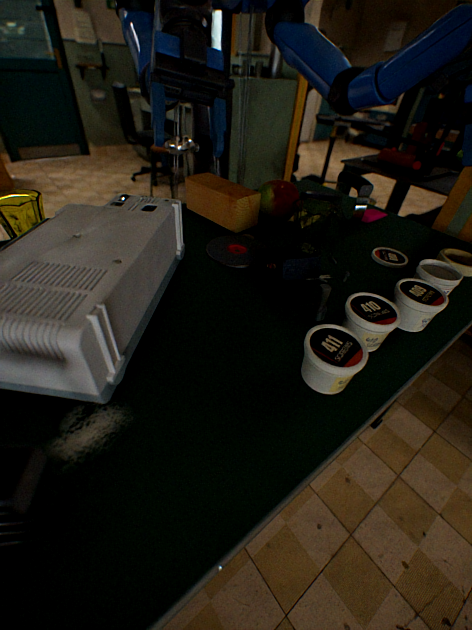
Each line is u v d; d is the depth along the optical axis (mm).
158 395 386
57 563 256
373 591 858
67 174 3397
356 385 419
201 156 444
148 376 407
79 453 325
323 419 376
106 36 3451
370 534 961
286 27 789
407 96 5015
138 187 3219
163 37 371
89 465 316
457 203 878
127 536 273
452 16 479
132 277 377
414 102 5250
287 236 760
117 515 284
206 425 360
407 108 5208
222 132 416
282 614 810
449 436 1240
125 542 269
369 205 977
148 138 3014
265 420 370
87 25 3273
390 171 1333
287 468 328
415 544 950
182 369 420
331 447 349
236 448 341
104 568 255
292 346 468
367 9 5287
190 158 3029
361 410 389
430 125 1262
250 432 357
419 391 1404
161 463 323
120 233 426
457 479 1111
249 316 515
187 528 280
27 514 204
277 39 826
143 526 279
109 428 348
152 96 379
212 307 527
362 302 463
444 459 1164
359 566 898
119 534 273
